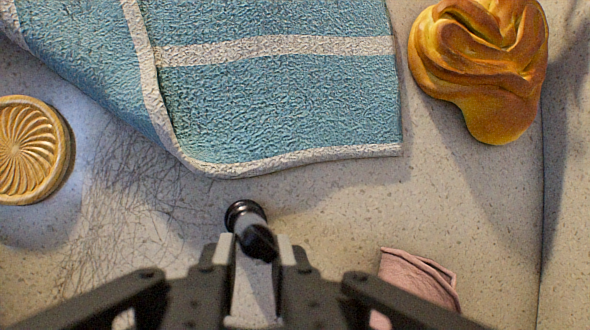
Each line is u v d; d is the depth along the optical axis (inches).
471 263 10.16
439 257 9.89
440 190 10.00
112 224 7.97
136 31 7.89
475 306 10.15
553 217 10.50
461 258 10.08
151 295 3.54
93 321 2.80
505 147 10.72
